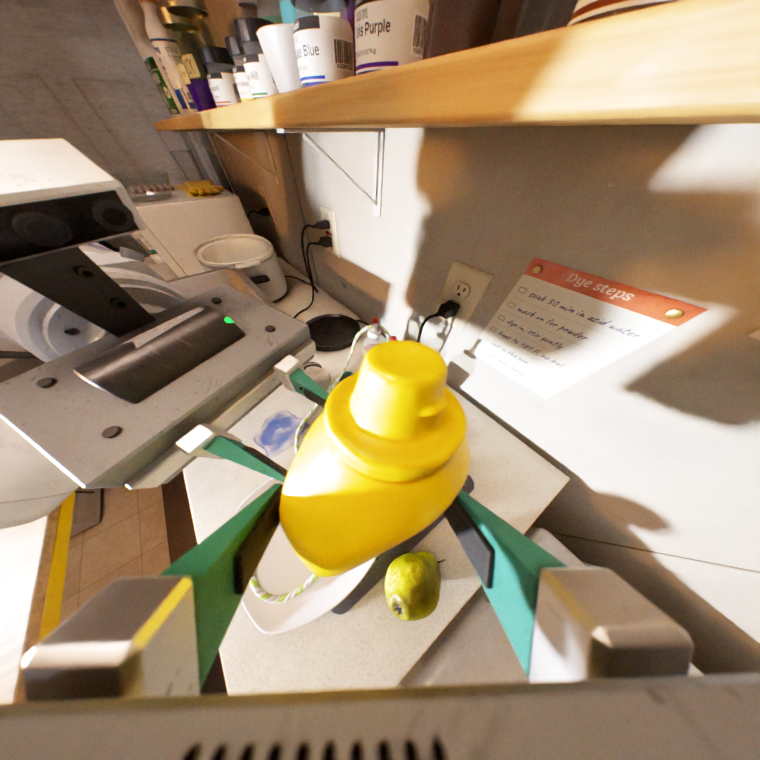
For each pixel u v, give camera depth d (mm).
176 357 107
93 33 985
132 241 1516
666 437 249
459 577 288
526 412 390
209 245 704
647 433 262
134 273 132
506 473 375
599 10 73
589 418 307
